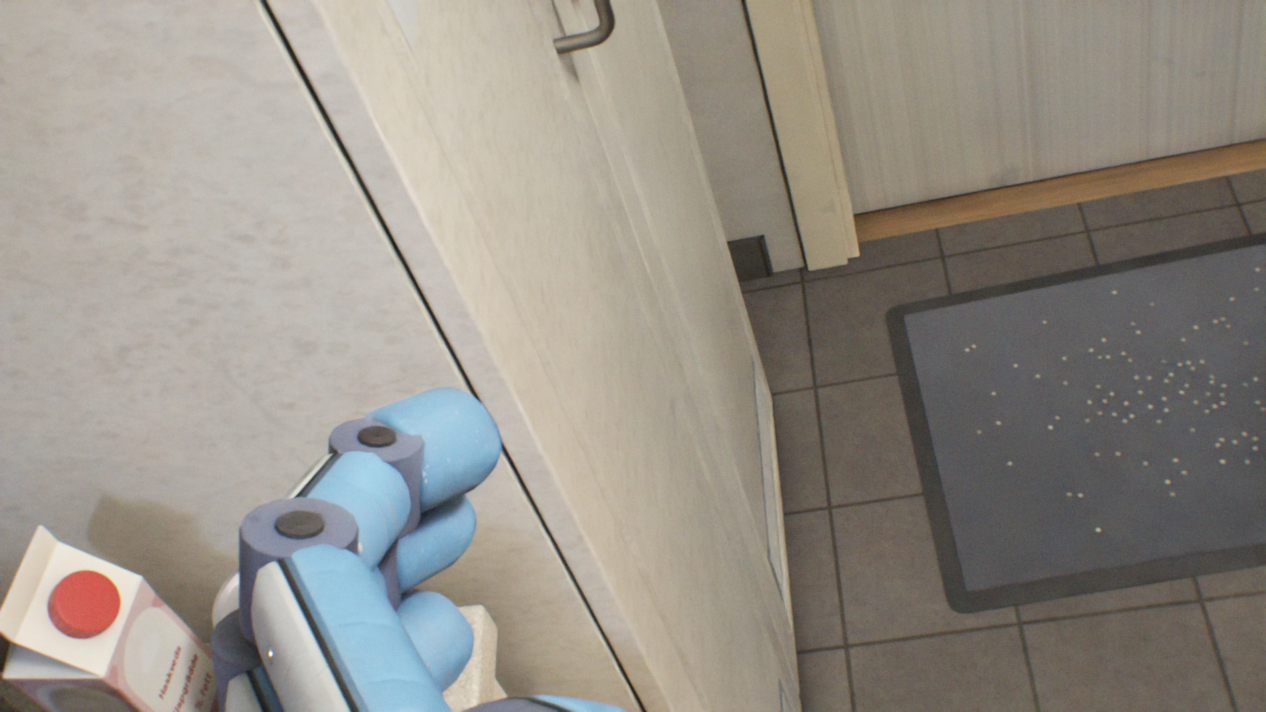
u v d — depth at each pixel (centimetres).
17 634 66.9
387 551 19.0
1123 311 191.5
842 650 171.1
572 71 95.4
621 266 100.8
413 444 18.0
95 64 53.0
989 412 186.6
